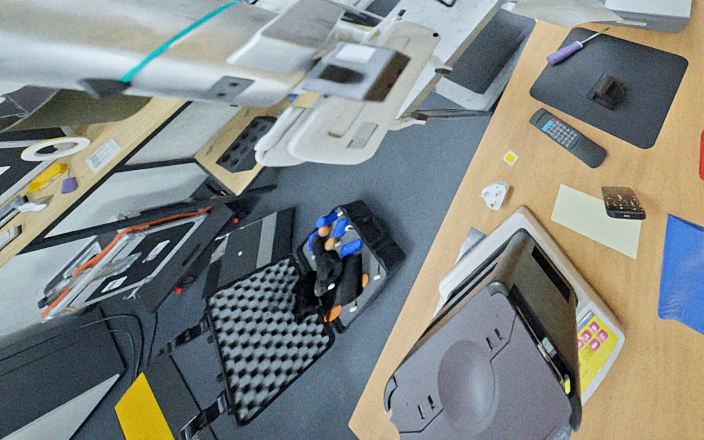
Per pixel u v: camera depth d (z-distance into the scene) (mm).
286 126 194
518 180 469
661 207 400
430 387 238
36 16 108
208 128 1556
